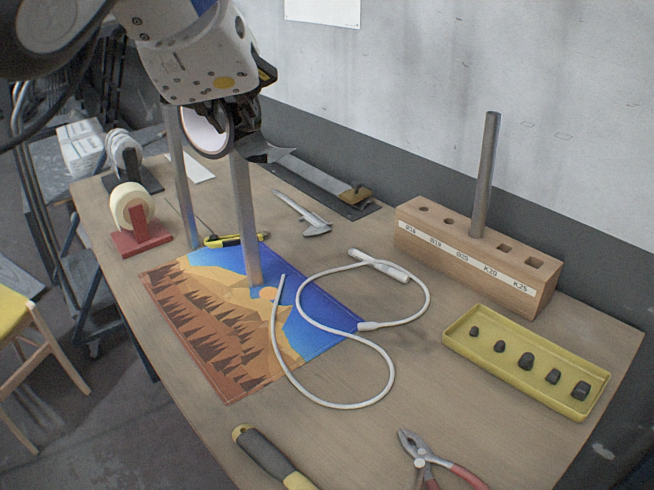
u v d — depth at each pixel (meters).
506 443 0.468
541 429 0.481
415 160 0.950
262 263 0.814
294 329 0.663
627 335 0.622
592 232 0.686
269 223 0.943
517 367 0.585
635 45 0.544
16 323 1.018
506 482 0.413
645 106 0.560
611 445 0.734
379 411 0.526
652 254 0.607
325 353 0.621
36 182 1.483
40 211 1.151
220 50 0.348
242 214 0.681
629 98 0.577
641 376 0.658
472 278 0.747
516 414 0.509
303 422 0.505
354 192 0.989
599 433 0.754
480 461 0.446
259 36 1.261
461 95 0.812
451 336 0.651
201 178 1.113
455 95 0.822
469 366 0.596
